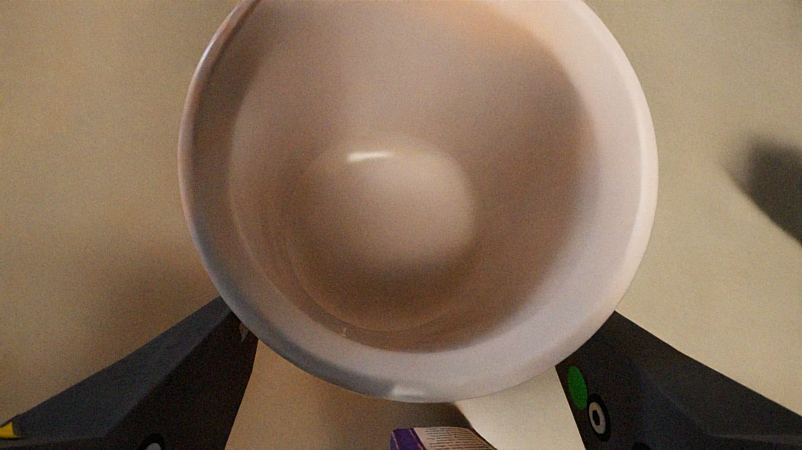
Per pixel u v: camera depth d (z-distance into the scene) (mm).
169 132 179
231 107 89
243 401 166
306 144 149
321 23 99
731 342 183
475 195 171
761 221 192
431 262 171
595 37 92
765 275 189
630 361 87
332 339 84
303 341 79
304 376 169
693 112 198
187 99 83
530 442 172
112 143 177
